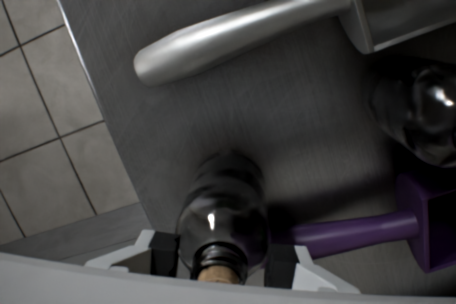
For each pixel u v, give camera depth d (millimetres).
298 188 219
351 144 210
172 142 213
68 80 1108
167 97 206
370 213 222
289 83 201
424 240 183
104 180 1201
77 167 1191
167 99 206
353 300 97
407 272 234
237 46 171
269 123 208
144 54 180
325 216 224
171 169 218
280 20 163
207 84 203
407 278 236
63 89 1117
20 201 1237
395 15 179
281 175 217
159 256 134
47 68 1098
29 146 1176
